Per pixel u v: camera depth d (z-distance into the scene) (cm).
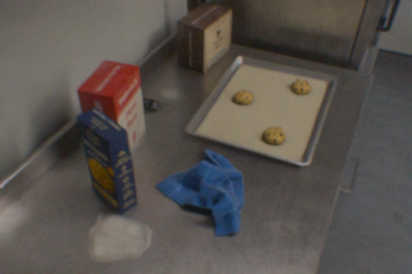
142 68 125.5
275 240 84.9
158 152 104.1
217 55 135.9
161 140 107.6
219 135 108.8
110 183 84.2
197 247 83.3
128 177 84.5
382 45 300.5
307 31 138.0
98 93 86.5
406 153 239.5
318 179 98.0
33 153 94.5
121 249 82.8
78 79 107.6
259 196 93.7
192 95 123.2
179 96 122.7
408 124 259.4
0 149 90.8
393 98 280.1
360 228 199.3
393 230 198.9
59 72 100.5
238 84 127.2
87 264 80.3
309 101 120.9
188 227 86.9
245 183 96.6
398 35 292.3
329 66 136.5
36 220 88.0
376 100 278.2
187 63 133.2
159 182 96.0
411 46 293.0
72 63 103.8
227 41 138.9
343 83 129.0
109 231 85.9
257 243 84.3
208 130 110.3
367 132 253.0
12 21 84.3
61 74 101.3
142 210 90.1
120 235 85.2
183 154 103.7
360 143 245.3
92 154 83.9
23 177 92.2
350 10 128.5
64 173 98.2
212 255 82.0
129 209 90.3
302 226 87.7
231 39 151.8
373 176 225.3
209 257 81.6
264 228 87.1
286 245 84.1
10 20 83.8
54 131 104.9
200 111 114.6
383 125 258.3
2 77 85.8
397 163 233.2
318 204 92.3
